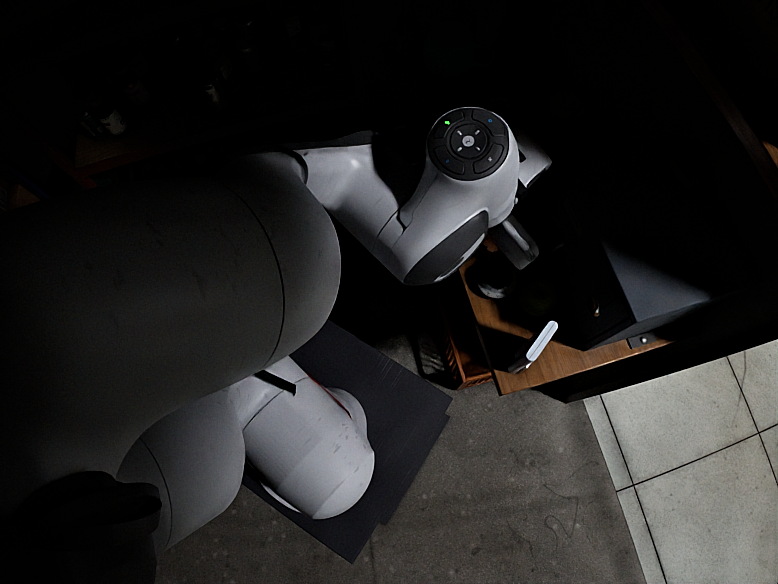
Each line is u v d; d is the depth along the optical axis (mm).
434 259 405
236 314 178
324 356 831
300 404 433
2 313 121
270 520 1502
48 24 926
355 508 742
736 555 1425
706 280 649
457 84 1048
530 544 1468
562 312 853
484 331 842
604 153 728
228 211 187
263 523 1499
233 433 342
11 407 131
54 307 126
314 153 358
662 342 830
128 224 151
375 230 415
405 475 759
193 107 1341
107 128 1256
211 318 168
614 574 1426
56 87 1391
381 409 798
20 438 132
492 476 1547
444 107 995
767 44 346
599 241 674
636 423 1600
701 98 681
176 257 158
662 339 832
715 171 699
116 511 147
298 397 437
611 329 705
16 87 1319
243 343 187
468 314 1737
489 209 427
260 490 752
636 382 1108
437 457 1571
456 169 358
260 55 1347
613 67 881
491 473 1550
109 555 136
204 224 173
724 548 1437
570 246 774
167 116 1332
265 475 420
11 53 899
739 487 1508
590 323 773
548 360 822
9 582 107
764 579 1385
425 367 1680
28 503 124
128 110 1346
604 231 678
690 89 698
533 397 1638
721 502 1493
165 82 1383
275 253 198
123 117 1337
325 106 1360
